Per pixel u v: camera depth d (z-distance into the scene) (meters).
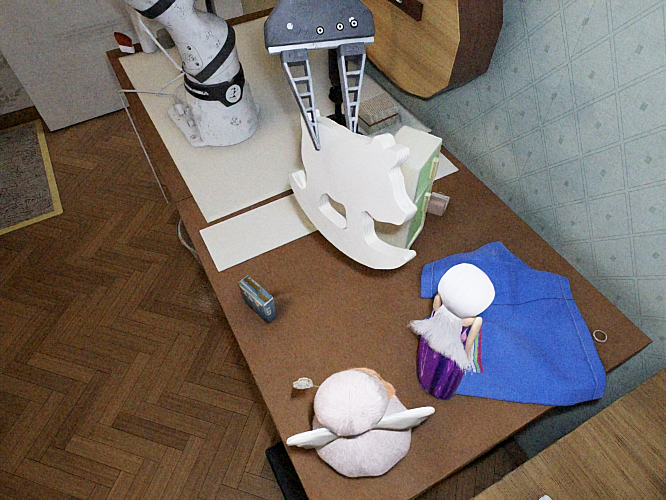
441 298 0.462
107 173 2.119
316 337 0.711
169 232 1.894
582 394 0.651
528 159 0.833
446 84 0.761
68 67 2.142
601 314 0.727
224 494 1.297
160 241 1.865
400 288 0.763
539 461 0.634
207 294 1.706
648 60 0.582
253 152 0.979
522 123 0.811
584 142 0.713
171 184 0.924
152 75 1.167
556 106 0.733
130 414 1.439
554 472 0.625
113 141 2.259
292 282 0.774
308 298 0.755
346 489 0.581
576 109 0.703
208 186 0.919
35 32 1.981
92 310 1.673
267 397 0.655
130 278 1.756
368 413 0.411
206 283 1.736
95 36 2.111
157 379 1.508
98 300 1.698
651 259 0.690
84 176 2.109
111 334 1.612
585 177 0.737
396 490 0.579
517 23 0.737
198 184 0.923
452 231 0.836
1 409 1.457
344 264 0.795
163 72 1.175
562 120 0.734
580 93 0.686
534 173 0.833
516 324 0.713
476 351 0.680
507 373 0.665
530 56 0.740
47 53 2.059
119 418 1.432
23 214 1.969
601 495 0.607
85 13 2.028
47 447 1.383
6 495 1.305
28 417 1.439
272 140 1.001
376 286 0.766
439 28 0.722
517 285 0.745
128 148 2.225
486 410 0.638
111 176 2.106
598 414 0.671
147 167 2.139
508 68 0.790
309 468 0.597
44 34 2.003
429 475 0.589
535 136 0.797
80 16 2.026
